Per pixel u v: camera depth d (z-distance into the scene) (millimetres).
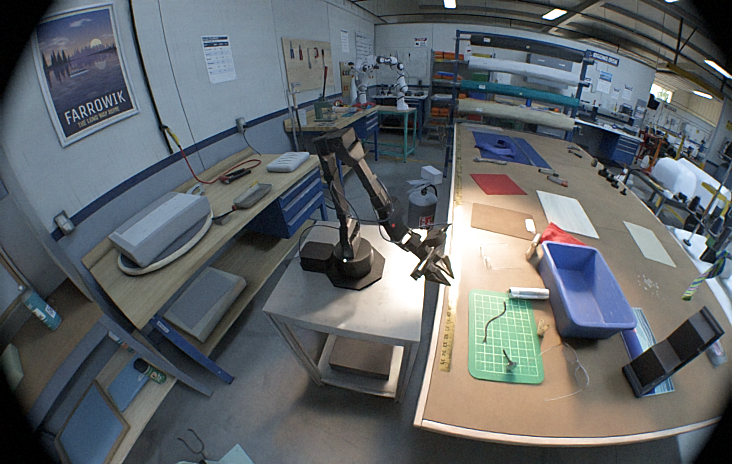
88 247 807
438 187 2952
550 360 503
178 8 905
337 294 699
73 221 711
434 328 628
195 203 976
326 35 2585
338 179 608
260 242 1888
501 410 430
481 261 824
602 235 894
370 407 1069
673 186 1602
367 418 1023
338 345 1124
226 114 1606
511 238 917
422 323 1468
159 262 799
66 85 502
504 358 530
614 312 520
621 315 489
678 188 1547
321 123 2293
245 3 1360
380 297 685
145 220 889
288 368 1243
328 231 951
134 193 1055
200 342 1147
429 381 511
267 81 1922
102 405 632
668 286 593
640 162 4405
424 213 1545
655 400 316
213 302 1294
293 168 1537
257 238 1933
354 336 624
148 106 1003
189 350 868
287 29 1925
